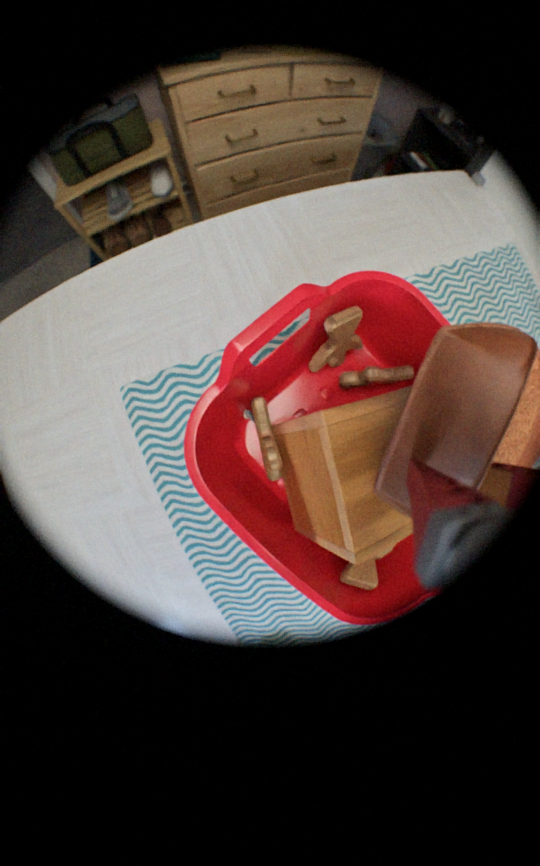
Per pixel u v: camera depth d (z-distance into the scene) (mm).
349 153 1007
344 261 461
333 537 218
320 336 372
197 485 244
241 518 245
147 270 454
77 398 398
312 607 317
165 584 324
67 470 367
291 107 715
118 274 453
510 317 441
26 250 1335
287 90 659
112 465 373
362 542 192
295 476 289
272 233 473
